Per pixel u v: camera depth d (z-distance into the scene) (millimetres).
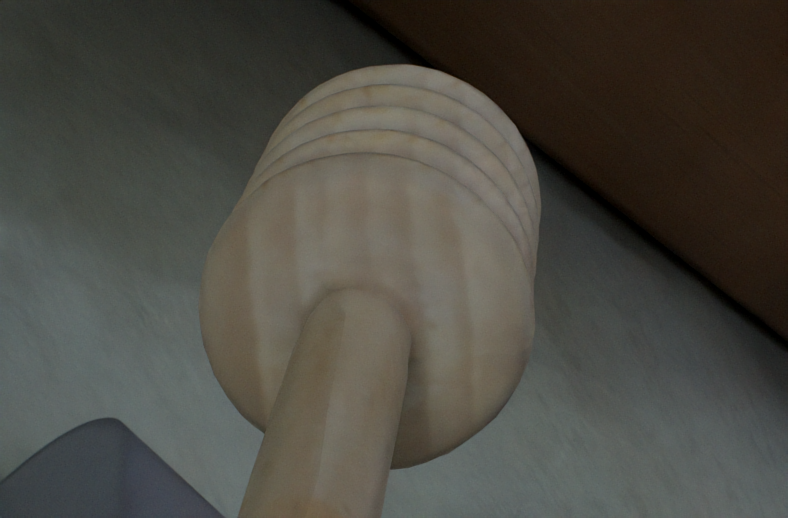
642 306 400
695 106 380
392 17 323
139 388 202
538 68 350
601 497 317
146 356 206
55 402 186
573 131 374
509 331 115
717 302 465
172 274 221
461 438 118
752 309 476
